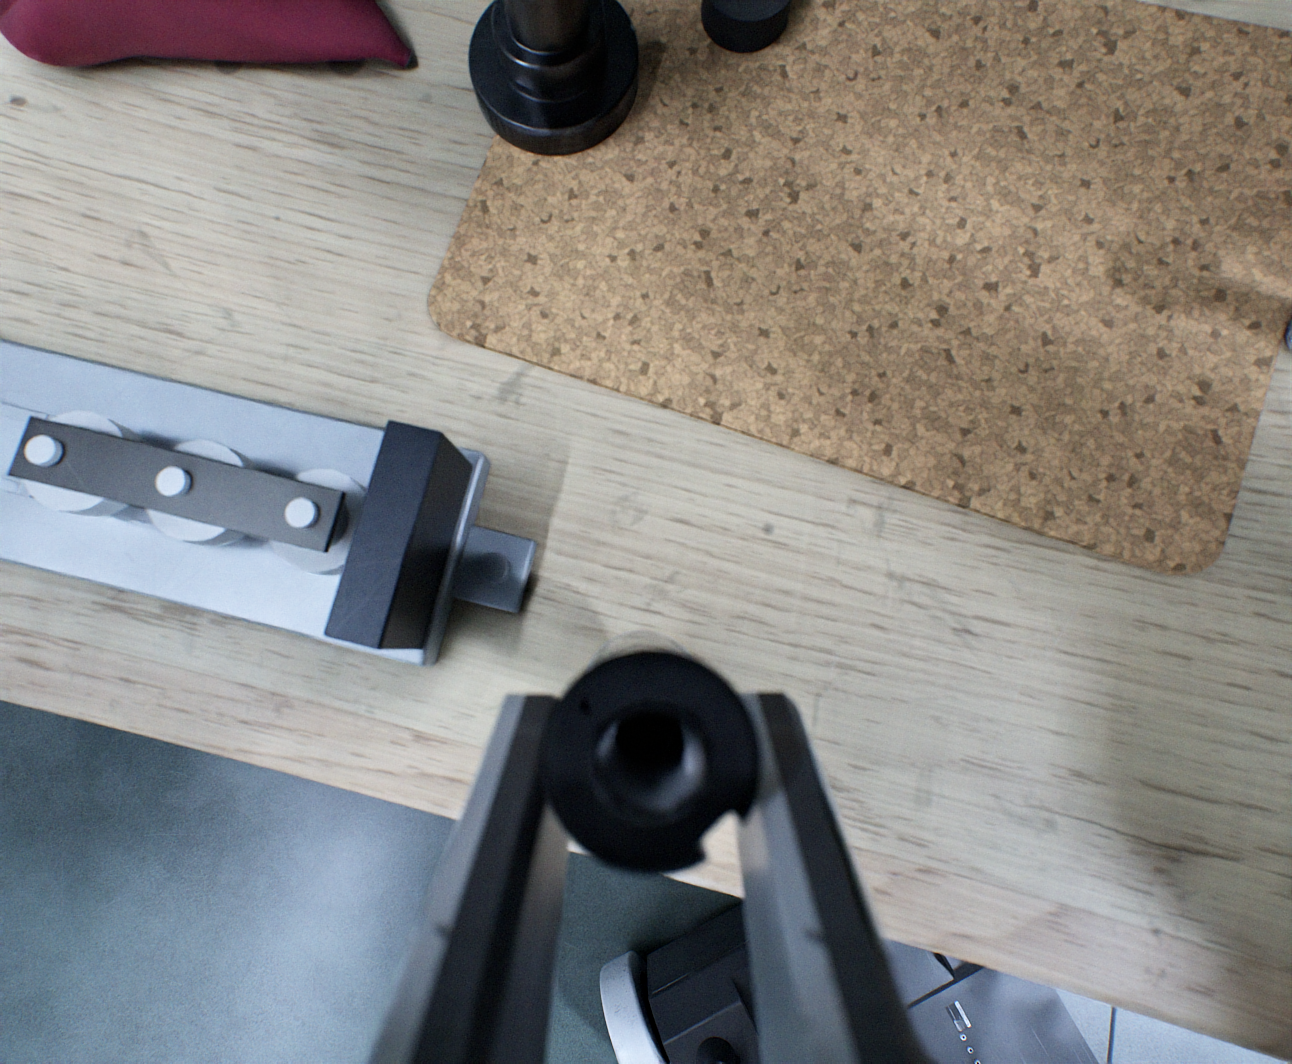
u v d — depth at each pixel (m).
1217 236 0.220
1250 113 0.225
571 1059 0.973
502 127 0.226
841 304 0.221
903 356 0.218
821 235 0.225
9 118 0.244
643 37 0.237
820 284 0.222
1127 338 0.216
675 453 0.219
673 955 0.890
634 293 0.224
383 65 0.243
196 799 1.042
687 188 0.229
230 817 1.036
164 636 0.216
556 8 0.197
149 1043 0.996
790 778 0.077
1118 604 0.208
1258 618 0.206
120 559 0.208
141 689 0.214
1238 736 0.201
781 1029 0.063
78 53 0.232
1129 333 0.216
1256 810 0.198
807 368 0.218
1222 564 0.208
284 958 1.005
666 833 0.069
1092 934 0.195
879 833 0.201
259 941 1.010
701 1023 0.779
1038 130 0.227
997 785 0.201
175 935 1.015
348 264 0.232
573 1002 0.983
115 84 0.245
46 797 1.050
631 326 0.222
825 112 0.231
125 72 0.245
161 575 0.207
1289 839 0.197
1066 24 0.232
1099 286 0.219
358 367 0.227
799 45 0.235
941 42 0.233
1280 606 0.206
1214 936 0.194
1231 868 0.196
